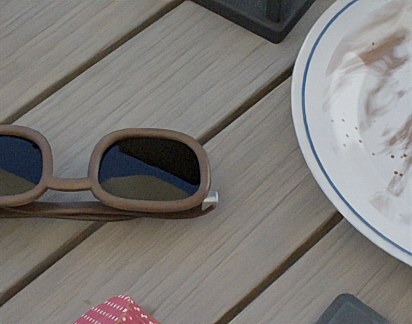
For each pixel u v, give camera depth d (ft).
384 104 1.585
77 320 1.275
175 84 1.624
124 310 1.166
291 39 1.687
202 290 1.415
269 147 1.559
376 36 1.646
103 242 1.455
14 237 1.455
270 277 1.453
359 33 1.633
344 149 1.502
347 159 1.489
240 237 1.466
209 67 1.647
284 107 1.604
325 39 1.611
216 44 1.675
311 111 1.528
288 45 1.679
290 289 1.420
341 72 1.590
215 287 1.419
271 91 1.625
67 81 1.645
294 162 1.544
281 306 1.404
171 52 1.663
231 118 1.612
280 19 1.653
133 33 1.703
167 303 1.402
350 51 1.614
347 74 1.596
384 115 1.572
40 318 1.382
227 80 1.632
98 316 1.220
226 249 1.454
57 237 1.457
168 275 1.428
